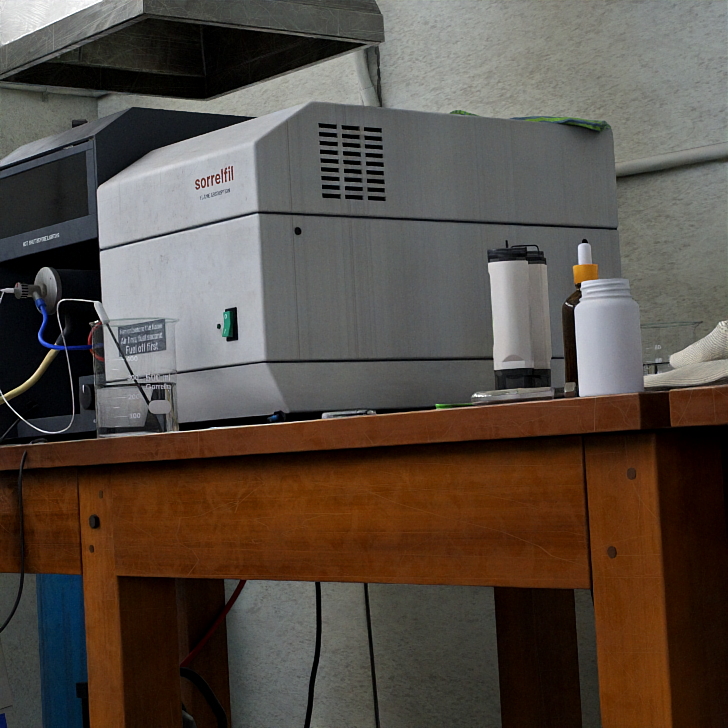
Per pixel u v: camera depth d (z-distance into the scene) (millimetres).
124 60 2588
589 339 1372
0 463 2016
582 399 1320
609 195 2215
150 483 1824
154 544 1819
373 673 2852
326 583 3239
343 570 1582
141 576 1841
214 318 1966
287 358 1912
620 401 1291
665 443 1310
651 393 1285
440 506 1482
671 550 1306
